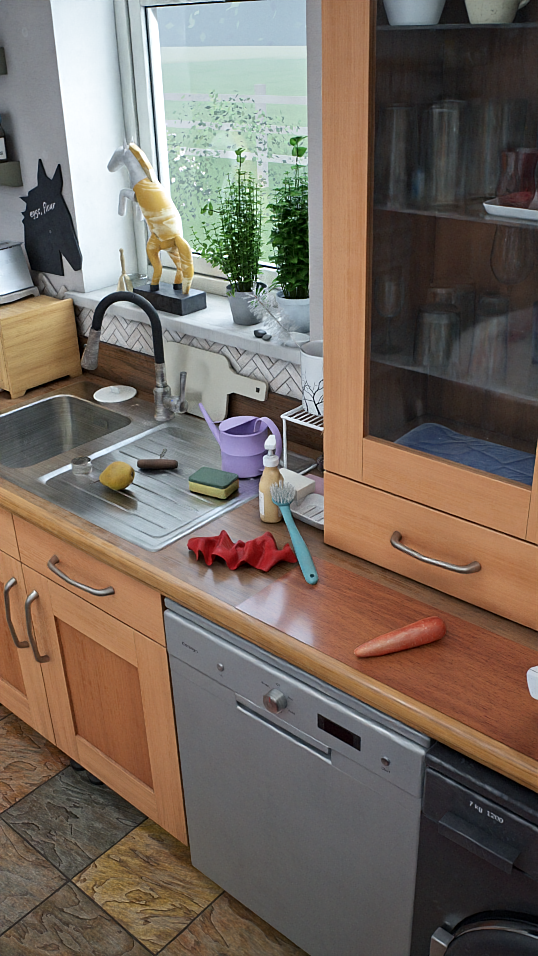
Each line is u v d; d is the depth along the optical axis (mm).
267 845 1737
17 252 2515
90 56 2291
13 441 2373
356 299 1440
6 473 2015
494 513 1411
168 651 1709
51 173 2404
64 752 2263
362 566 1635
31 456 2428
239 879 1869
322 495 1875
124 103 2402
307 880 1686
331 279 1459
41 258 2565
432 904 1412
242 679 1574
